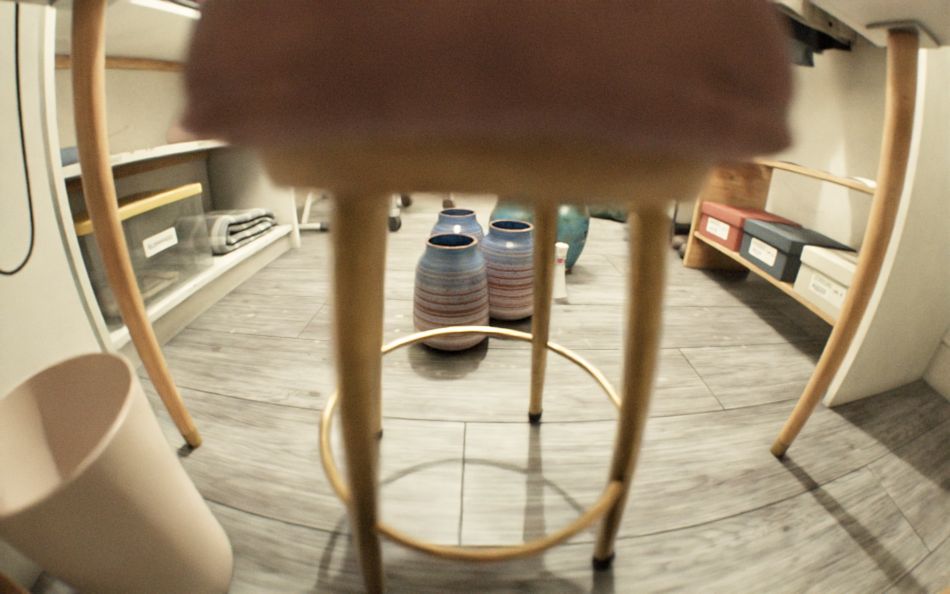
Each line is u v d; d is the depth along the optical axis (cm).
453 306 59.9
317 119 7.2
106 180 24.3
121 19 38.8
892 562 15.4
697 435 44.2
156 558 15.7
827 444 36.6
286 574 26.5
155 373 33.3
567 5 5.1
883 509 22.3
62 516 9.5
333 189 11.2
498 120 7.0
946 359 35.4
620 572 27.7
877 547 18.3
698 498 34.5
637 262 17.9
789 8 53.2
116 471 14.2
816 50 67.2
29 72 15.7
